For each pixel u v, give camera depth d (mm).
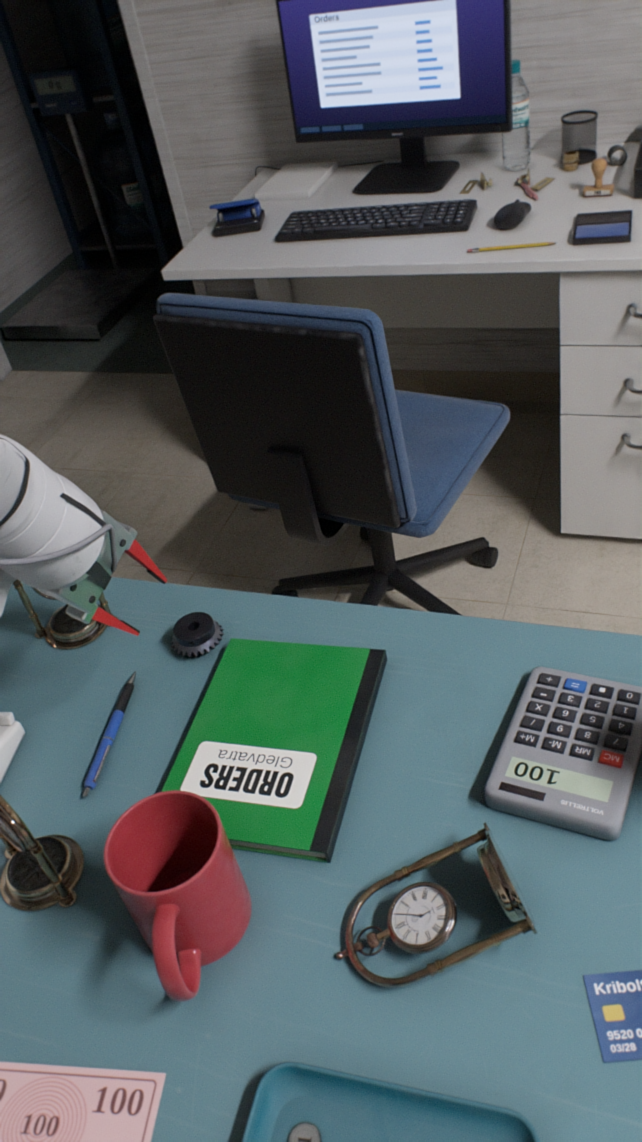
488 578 2246
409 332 2790
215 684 850
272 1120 572
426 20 2052
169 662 903
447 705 803
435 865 690
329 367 1477
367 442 1555
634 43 2123
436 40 2068
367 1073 588
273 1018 625
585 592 2154
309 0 2126
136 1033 633
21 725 855
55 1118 599
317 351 1465
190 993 611
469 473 1830
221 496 2704
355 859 705
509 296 2439
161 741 828
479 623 871
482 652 843
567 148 2185
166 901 605
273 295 2531
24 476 547
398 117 2198
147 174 3856
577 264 1818
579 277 1854
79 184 4205
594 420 2049
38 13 3856
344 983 634
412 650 860
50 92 3603
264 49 2398
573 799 690
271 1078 583
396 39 2100
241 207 2259
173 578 2453
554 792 698
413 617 893
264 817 731
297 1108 576
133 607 975
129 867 668
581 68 2190
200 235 2270
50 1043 638
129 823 659
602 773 705
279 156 2569
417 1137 553
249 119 2529
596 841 682
